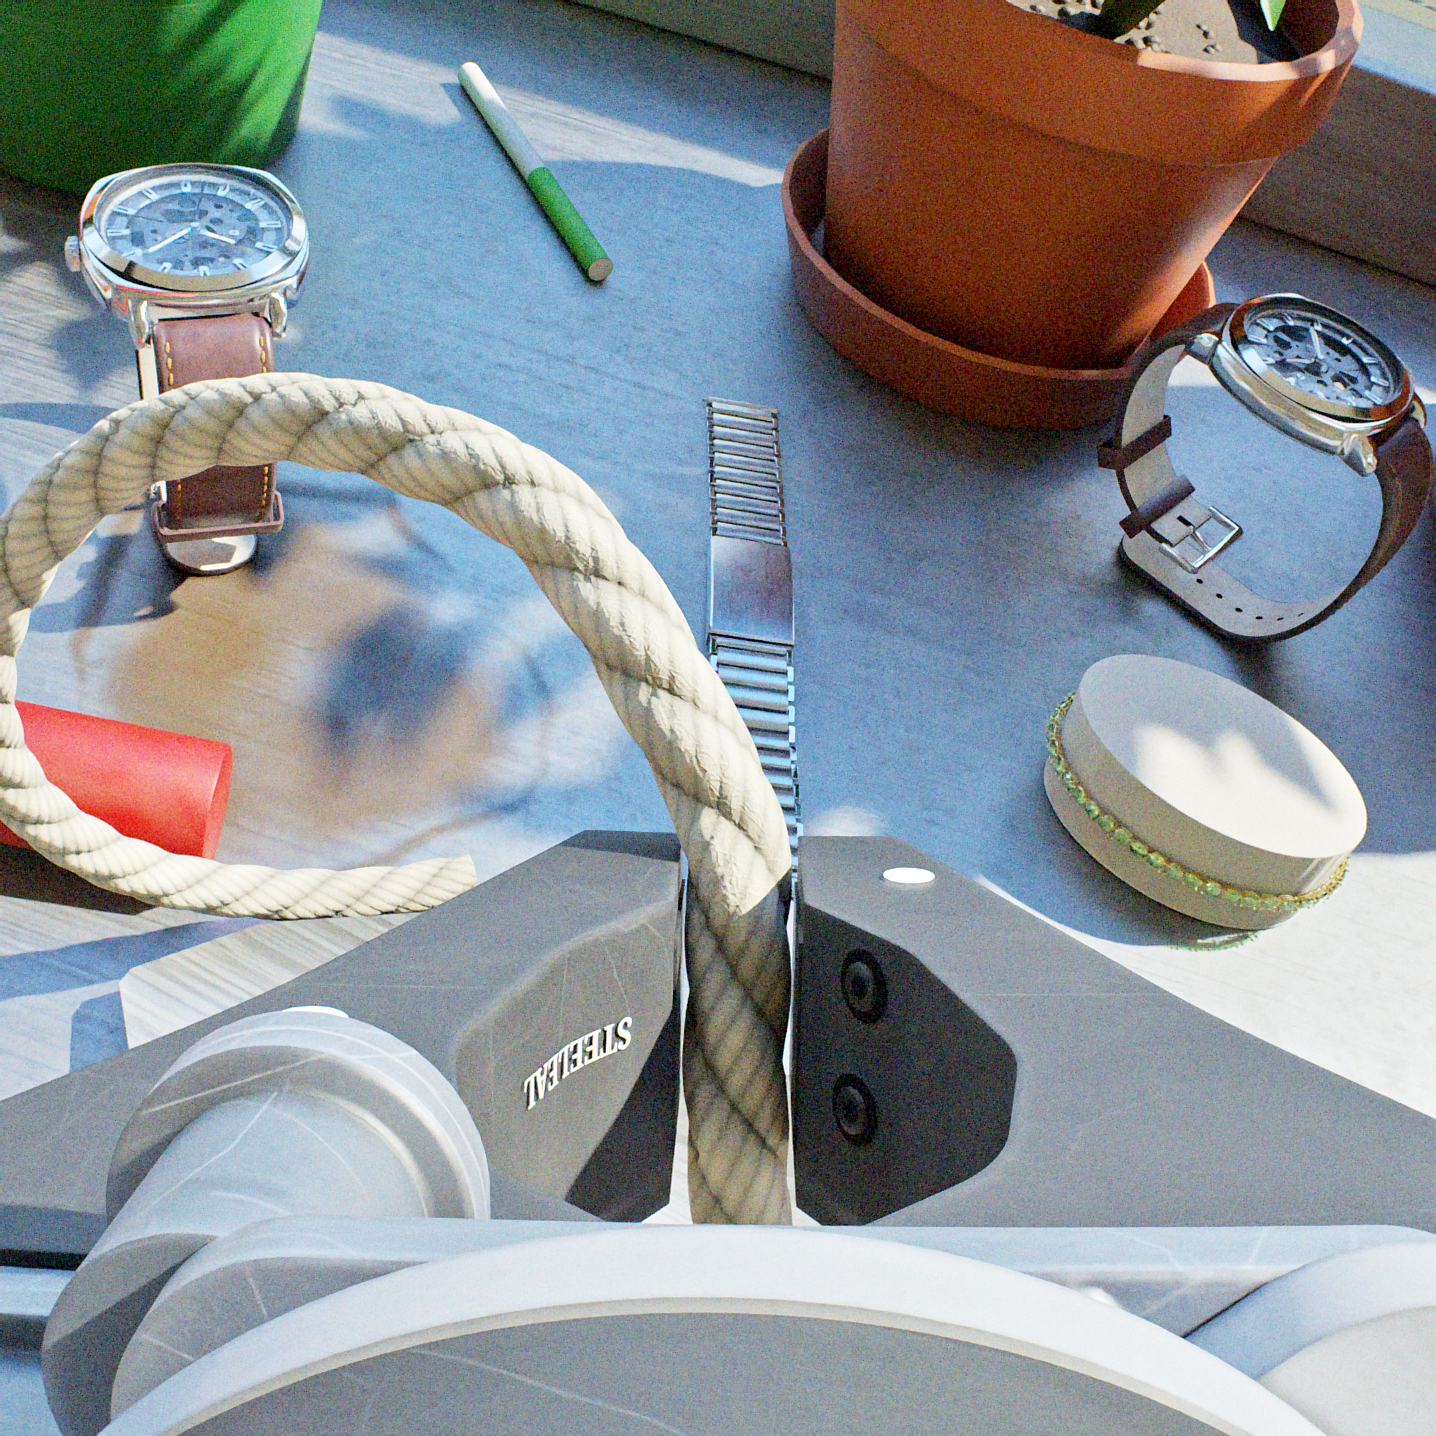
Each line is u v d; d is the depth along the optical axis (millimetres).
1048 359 434
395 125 483
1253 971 345
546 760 345
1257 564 429
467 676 354
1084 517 427
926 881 139
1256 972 345
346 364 411
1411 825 380
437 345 422
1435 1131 92
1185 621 410
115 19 391
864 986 126
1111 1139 91
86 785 291
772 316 457
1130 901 350
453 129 487
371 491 384
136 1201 63
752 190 495
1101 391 432
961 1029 113
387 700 346
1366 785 386
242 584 360
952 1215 83
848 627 386
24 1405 70
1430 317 527
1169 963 342
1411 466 361
